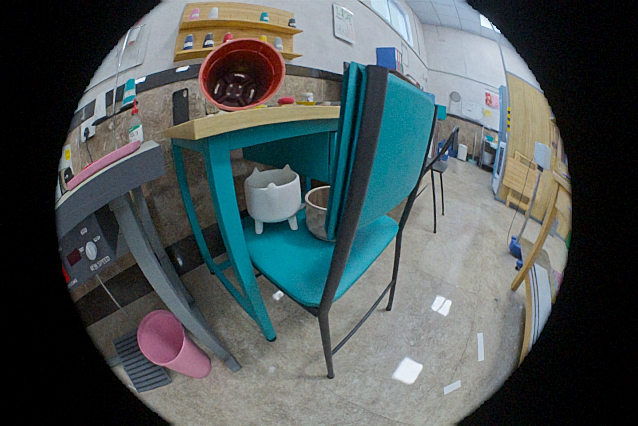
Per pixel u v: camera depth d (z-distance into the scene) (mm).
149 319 397
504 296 625
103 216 162
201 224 954
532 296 357
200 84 245
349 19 1101
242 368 519
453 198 1787
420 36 2604
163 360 344
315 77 1158
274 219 489
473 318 601
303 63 1066
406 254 1098
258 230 528
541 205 1114
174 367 307
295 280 396
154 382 269
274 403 395
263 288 905
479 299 689
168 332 457
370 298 844
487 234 1184
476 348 443
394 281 682
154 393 228
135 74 373
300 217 609
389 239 523
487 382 227
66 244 66
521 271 585
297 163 643
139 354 337
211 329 616
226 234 374
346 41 1235
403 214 562
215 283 903
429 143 424
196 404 294
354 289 901
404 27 2153
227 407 334
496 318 530
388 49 1472
